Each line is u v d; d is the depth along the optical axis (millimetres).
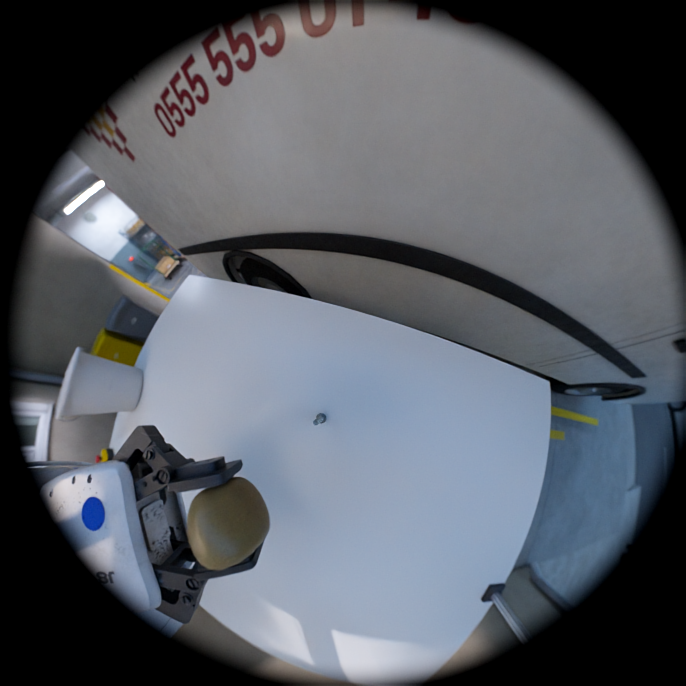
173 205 321
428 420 261
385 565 140
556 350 416
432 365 303
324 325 357
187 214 380
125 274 757
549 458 625
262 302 404
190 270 2113
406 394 285
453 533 155
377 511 198
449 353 310
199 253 679
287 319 372
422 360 309
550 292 253
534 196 119
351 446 255
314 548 164
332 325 355
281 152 195
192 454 241
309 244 482
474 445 228
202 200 320
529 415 227
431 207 254
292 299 396
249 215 394
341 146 178
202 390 310
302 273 691
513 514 141
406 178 213
